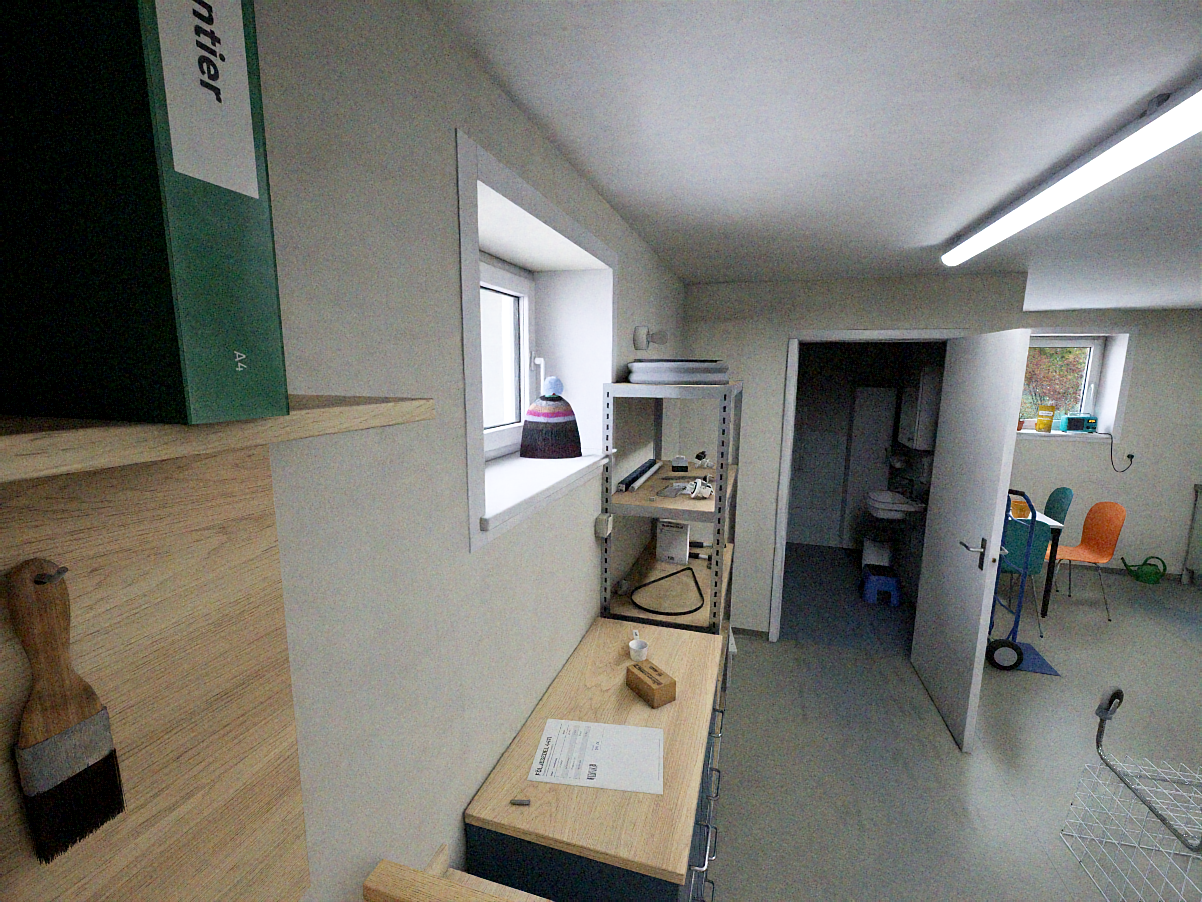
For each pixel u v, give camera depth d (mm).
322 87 652
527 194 1198
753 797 2329
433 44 852
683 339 3536
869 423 5074
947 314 3076
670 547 2495
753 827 2176
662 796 1127
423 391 880
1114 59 942
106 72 244
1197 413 4605
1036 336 5101
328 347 684
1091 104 1101
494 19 851
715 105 1121
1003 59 946
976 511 2596
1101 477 4877
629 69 990
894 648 3594
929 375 3917
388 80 760
